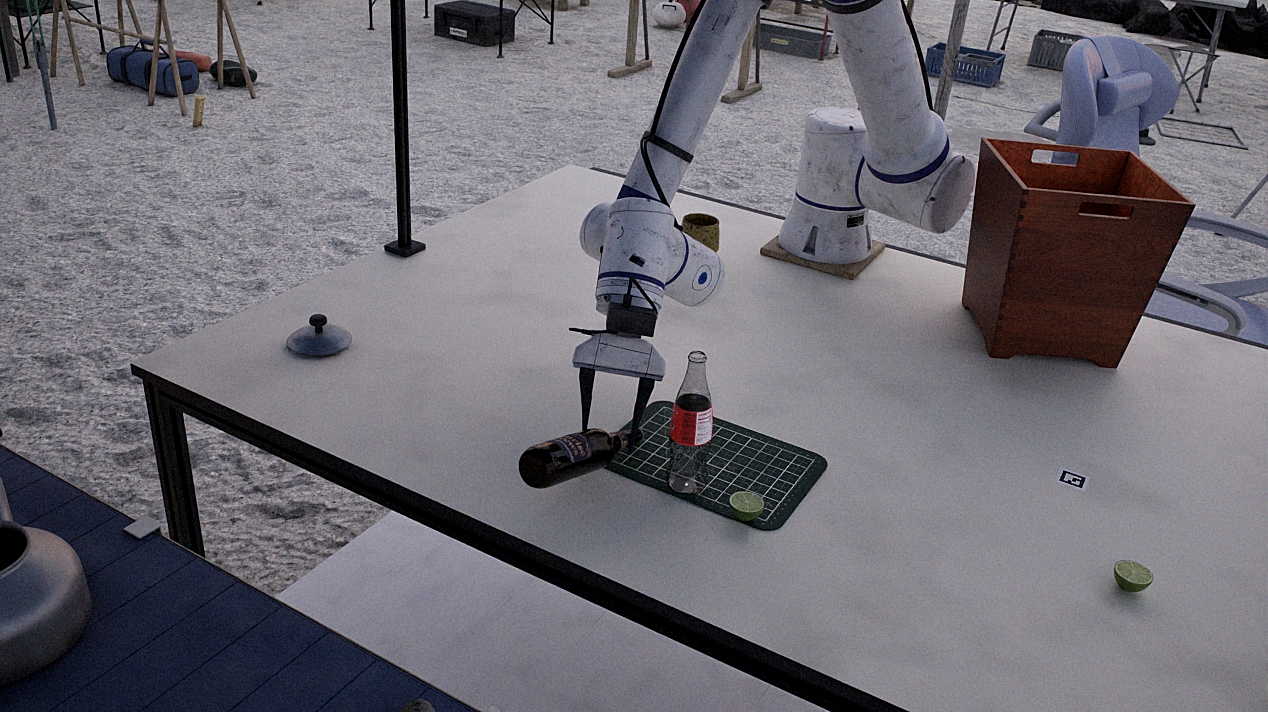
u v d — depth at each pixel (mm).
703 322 1963
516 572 2289
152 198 4616
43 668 1134
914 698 1178
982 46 8854
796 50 7966
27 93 5845
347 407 1621
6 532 1225
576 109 6292
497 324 1897
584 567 1335
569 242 2250
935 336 1981
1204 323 3085
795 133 6179
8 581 1107
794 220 2240
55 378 3271
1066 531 1472
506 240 2236
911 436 1664
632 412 1668
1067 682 1215
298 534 2704
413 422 1598
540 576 1399
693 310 2004
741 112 6493
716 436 1619
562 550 1361
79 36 7041
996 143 1988
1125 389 1851
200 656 1167
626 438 1544
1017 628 1290
